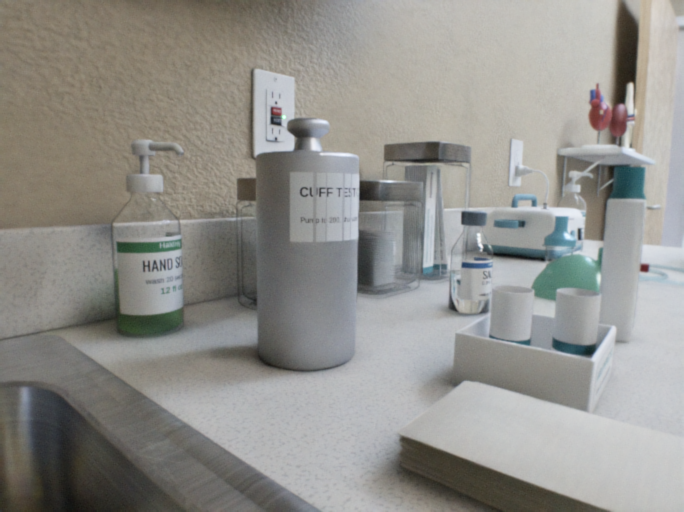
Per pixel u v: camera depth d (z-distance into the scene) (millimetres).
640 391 323
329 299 353
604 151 1428
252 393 317
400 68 841
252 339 431
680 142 3779
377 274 638
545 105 1405
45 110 432
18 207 425
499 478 201
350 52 739
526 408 252
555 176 1538
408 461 232
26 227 432
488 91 1110
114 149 486
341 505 204
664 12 2113
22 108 418
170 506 208
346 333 369
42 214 441
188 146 550
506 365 308
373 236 642
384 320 501
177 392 315
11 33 403
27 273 420
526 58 1263
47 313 436
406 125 873
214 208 586
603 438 218
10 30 402
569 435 222
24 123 421
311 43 675
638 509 167
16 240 410
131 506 237
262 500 201
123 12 475
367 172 802
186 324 474
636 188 421
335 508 202
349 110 752
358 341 431
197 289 557
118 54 477
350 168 352
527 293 332
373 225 798
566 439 218
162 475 218
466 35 1006
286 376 347
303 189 336
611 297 432
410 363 377
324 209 341
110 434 256
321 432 267
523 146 1305
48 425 317
